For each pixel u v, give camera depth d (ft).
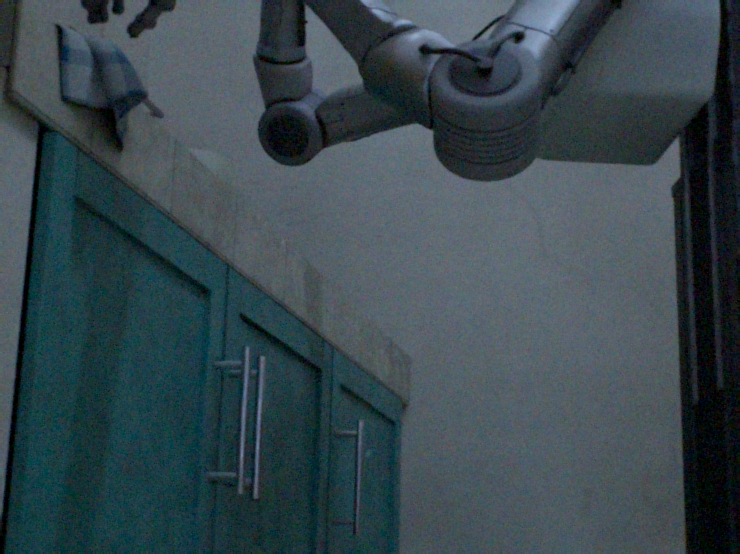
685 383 5.619
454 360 8.991
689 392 5.561
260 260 6.261
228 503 5.695
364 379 7.857
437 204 9.308
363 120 6.788
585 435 8.651
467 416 8.872
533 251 9.053
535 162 9.213
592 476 8.574
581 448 8.636
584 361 8.776
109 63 4.625
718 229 5.288
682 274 5.728
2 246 4.136
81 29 9.107
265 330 6.259
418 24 9.702
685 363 5.631
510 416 8.802
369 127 6.801
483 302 9.046
